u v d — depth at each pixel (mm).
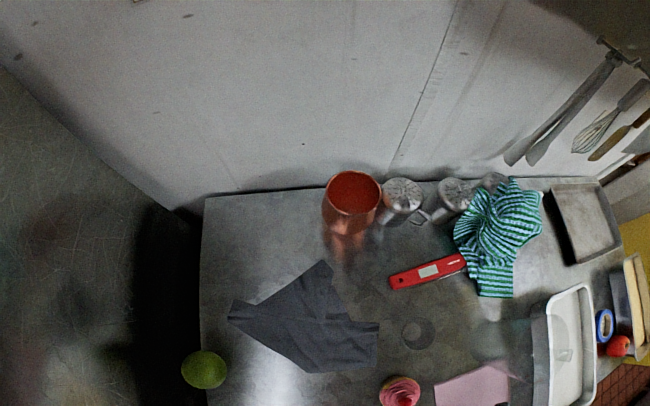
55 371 126
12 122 113
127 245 322
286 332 357
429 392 309
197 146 343
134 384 243
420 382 319
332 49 212
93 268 241
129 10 124
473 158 433
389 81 257
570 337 289
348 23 182
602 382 744
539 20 136
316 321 361
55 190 187
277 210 455
